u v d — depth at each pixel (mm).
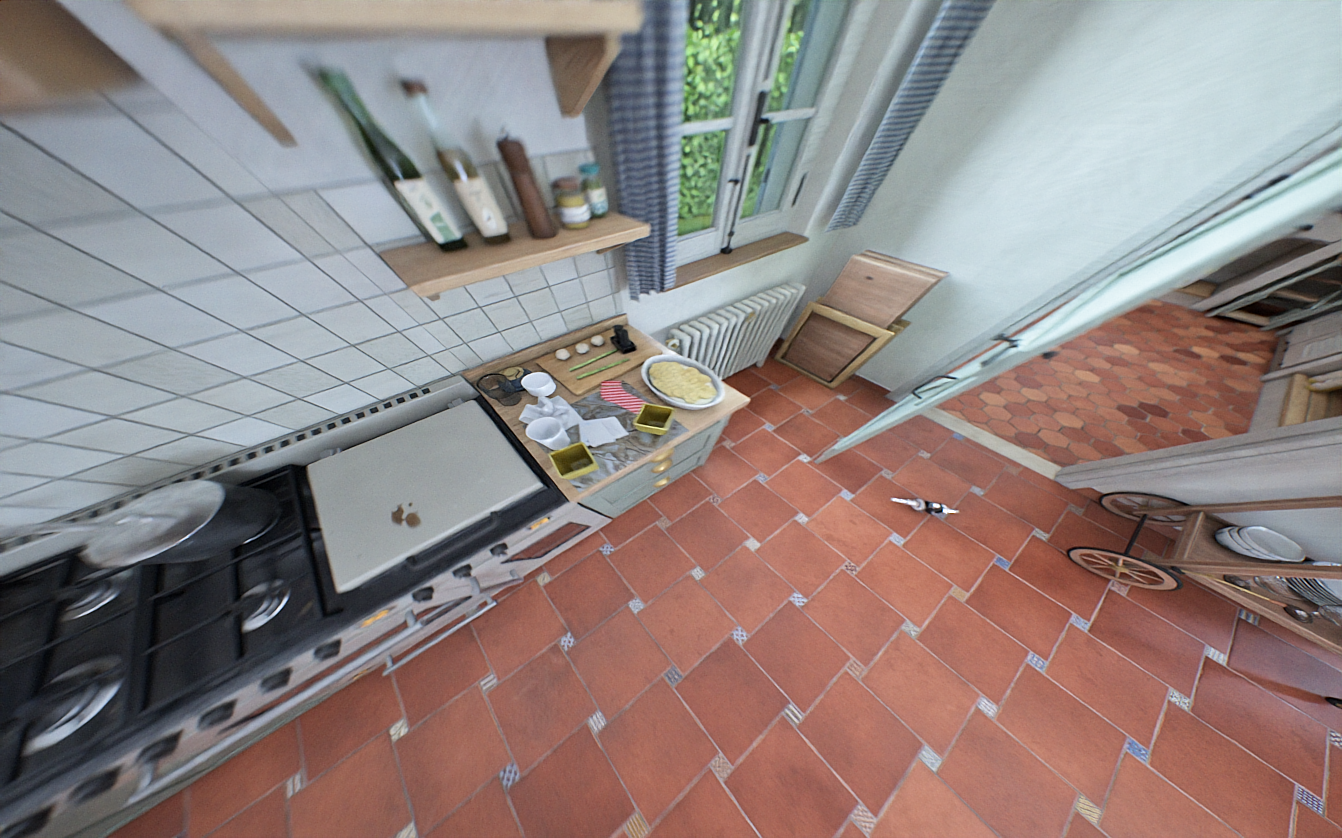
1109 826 875
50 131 325
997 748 975
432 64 433
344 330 631
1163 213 870
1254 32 658
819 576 1299
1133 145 835
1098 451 1678
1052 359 2171
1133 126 817
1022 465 1629
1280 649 1123
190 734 553
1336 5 598
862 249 1482
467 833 882
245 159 410
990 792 917
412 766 966
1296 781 923
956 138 1045
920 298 1372
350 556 570
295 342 600
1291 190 550
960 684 1073
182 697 499
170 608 580
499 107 504
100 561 510
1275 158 721
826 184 1154
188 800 928
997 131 976
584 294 913
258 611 565
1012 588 1261
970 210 1136
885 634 1167
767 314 1501
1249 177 755
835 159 1084
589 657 1135
